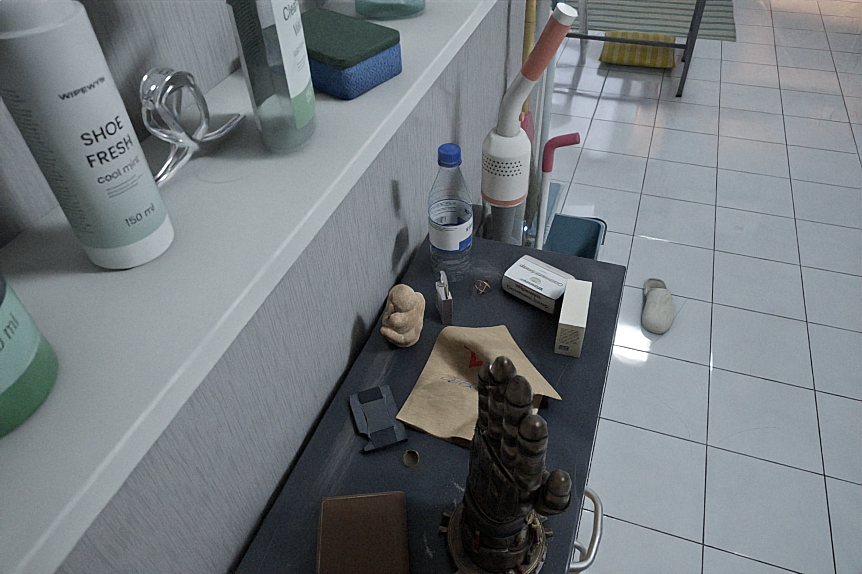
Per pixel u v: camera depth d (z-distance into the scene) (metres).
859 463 1.682
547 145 1.393
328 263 0.737
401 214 0.946
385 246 0.909
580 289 0.838
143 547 0.513
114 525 0.473
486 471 0.540
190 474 0.556
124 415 0.253
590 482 1.666
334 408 0.781
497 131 1.052
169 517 0.539
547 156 1.408
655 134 2.982
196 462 0.561
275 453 0.709
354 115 0.435
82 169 0.278
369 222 0.831
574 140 1.356
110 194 0.291
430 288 0.937
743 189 2.628
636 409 1.832
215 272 0.317
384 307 0.962
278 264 0.330
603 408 1.838
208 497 0.592
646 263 2.304
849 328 2.038
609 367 1.951
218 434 0.586
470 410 0.768
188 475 0.553
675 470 1.684
